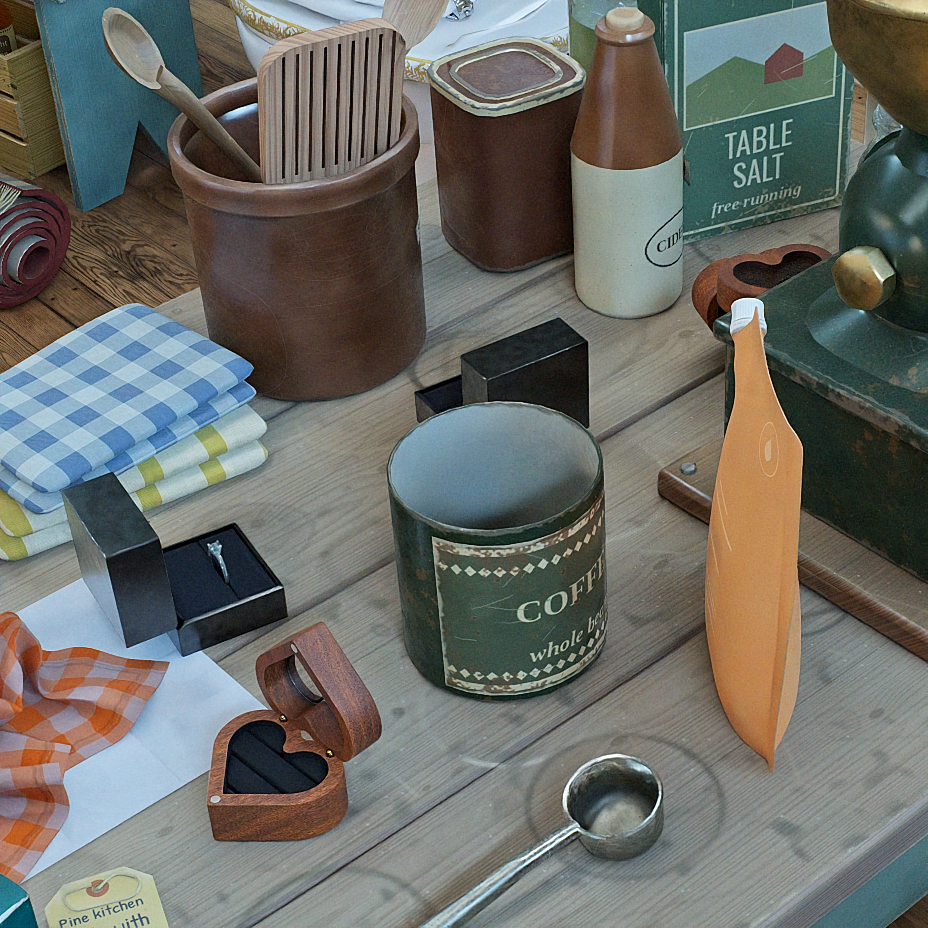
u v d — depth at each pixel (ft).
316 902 2.963
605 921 2.901
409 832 3.061
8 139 10.115
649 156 3.924
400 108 3.717
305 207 3.683
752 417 2.906
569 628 3.211
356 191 3.702
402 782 3.146
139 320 3.932
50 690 3.322
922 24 2.880
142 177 10.104
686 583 3.478
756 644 2.988
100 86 9.621
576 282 4.192
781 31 4.137
